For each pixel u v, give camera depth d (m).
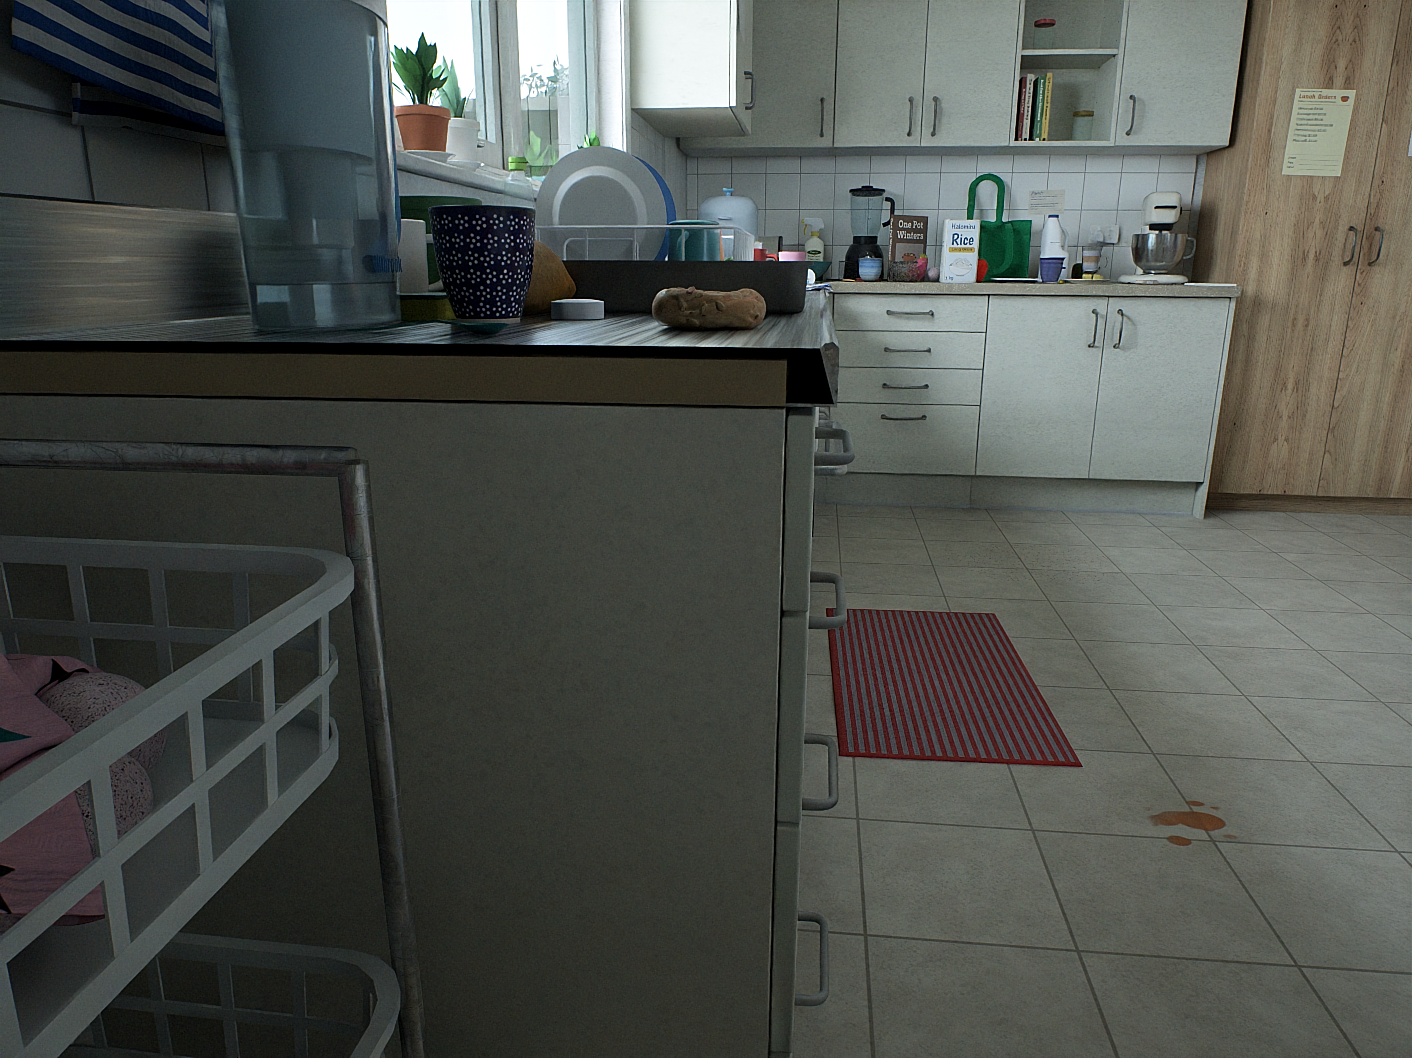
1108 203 3.925
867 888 1.473
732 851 0.670
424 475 0.619
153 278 0.806
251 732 0.427
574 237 1.378
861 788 1.759
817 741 0.989
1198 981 1.276
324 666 0.489
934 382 3.651
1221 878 1.495
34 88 0.686
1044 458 3.681
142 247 0.791
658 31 2.758
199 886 0.396
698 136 3.426
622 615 0.630
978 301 3.551
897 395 3.681
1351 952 1.328
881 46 3.583
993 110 3.599
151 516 0.651
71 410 0.636
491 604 0.639
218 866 0.409
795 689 0.632
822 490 3.885
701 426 0.589
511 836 0.688
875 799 1.722
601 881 0.689
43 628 0.561
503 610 0.639
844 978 1.284
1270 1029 1.192
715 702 0.639
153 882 0.409
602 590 0.627
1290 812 1.678
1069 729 1.986
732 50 2.751
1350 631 2.529
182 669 0.374
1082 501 3.774
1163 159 3.855
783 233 4.110
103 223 0.746
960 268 3.562
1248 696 2.140
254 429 0.624
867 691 2.151
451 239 0.763
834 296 3.608
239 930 0.743
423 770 0.681
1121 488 3.742
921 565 3.087
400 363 0.600
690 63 2.772
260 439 0.626
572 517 0.615
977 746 1.903
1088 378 3.580
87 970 0.356
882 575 2.985
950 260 3.553
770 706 0.635
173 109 0.751
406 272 0.981
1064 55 3.547
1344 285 3.503
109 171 0.764
